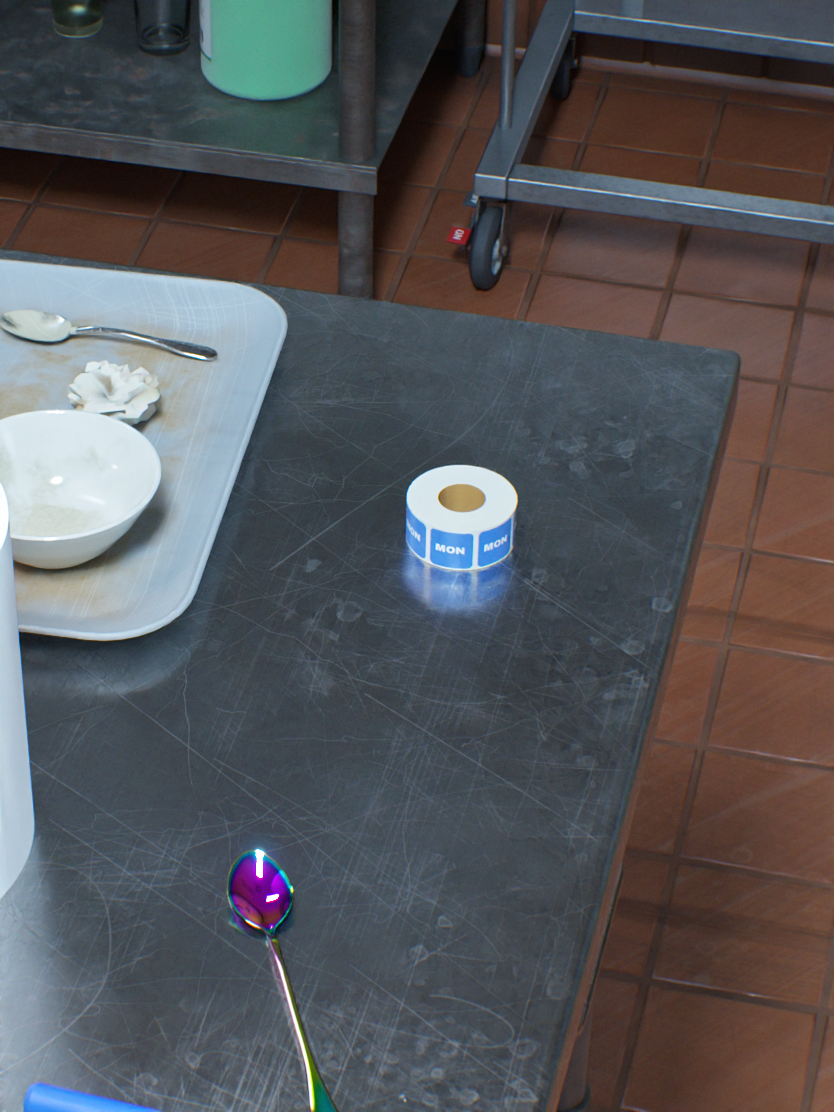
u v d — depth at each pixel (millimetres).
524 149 3498
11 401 1756
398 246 3588
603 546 1637
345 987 1368
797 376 3349
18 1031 1348
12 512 1651
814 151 3762
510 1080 1318
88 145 3368
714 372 1774
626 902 2663
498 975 1372
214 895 1419
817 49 3668
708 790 2786
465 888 1420
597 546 1637
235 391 1752
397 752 1501
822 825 2742
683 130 3809
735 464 3211
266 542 1645
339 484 1688
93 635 1551
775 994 2568
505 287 3508
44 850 1447
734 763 2816
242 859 1423
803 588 3032
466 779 1484
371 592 1608
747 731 2853
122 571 1621
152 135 3346
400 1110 1305
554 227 3620
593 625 1581
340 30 3201
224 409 1740
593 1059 2511
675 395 1755
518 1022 1347
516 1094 1311
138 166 3753
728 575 3053
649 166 3735
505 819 1459
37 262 1887
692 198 3355
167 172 3740
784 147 3771
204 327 1815
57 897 1420
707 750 2835
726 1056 2509
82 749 1507
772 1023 2539
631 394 1756
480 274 3453
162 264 3562
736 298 3483
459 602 1599
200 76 3458
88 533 1573
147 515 1662
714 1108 2461
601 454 1707
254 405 1720
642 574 1616
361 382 1771
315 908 1411
